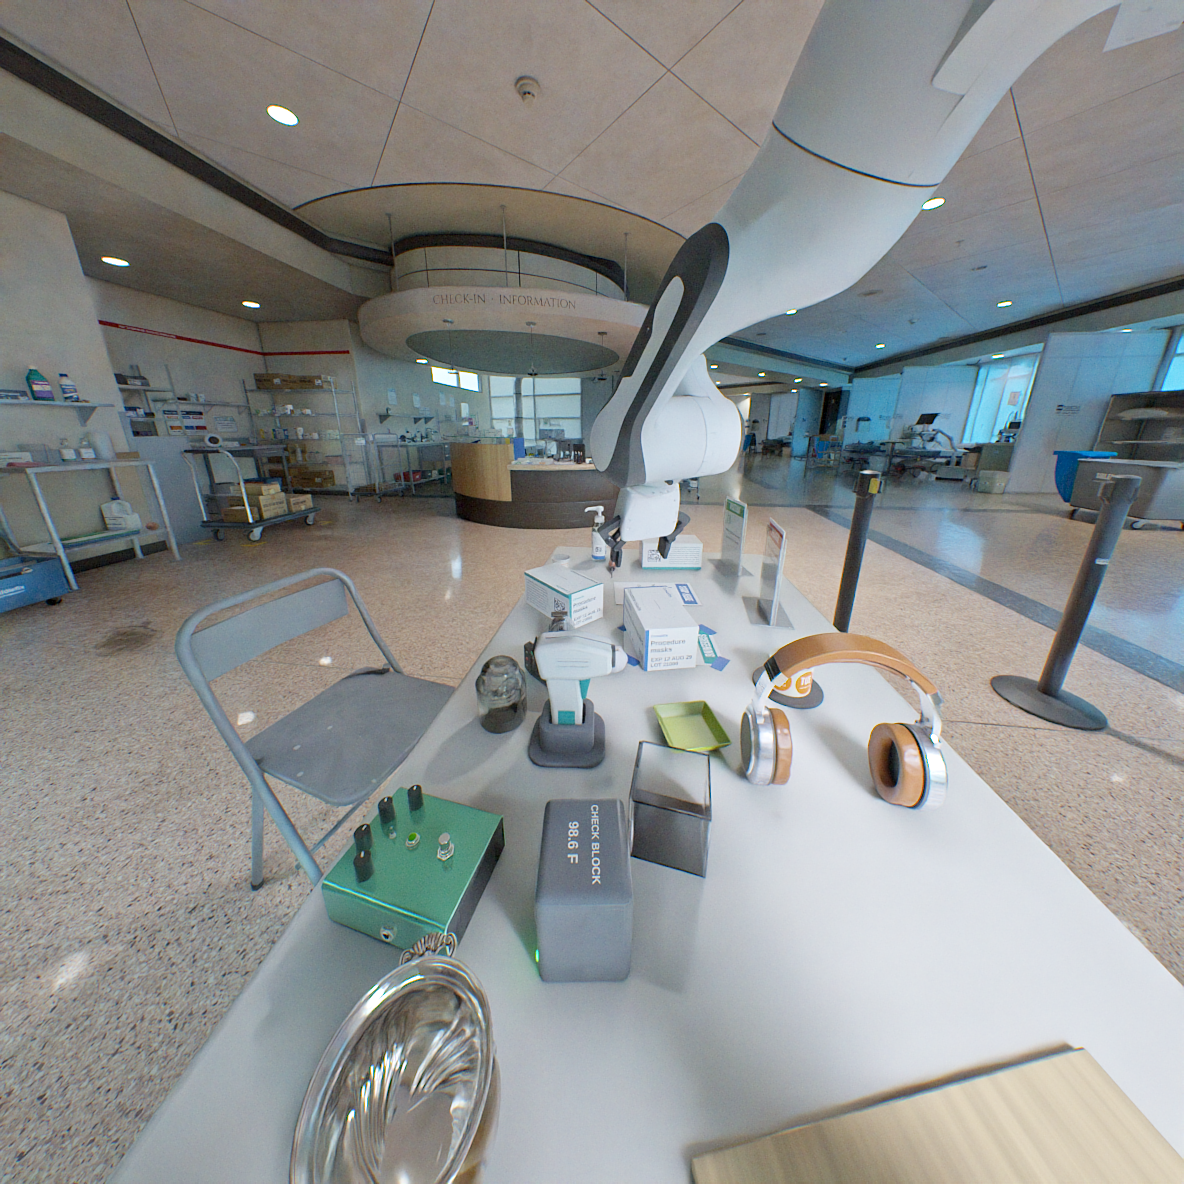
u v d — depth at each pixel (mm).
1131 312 6072
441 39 2188
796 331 8787
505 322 4411
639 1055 268
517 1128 240
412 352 6194
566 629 752
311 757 844
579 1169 226
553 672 487
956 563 3376
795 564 3343
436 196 3669
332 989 299
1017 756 1391
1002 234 4373
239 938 892
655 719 576
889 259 5027
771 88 2499
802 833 414
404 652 2025
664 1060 266
